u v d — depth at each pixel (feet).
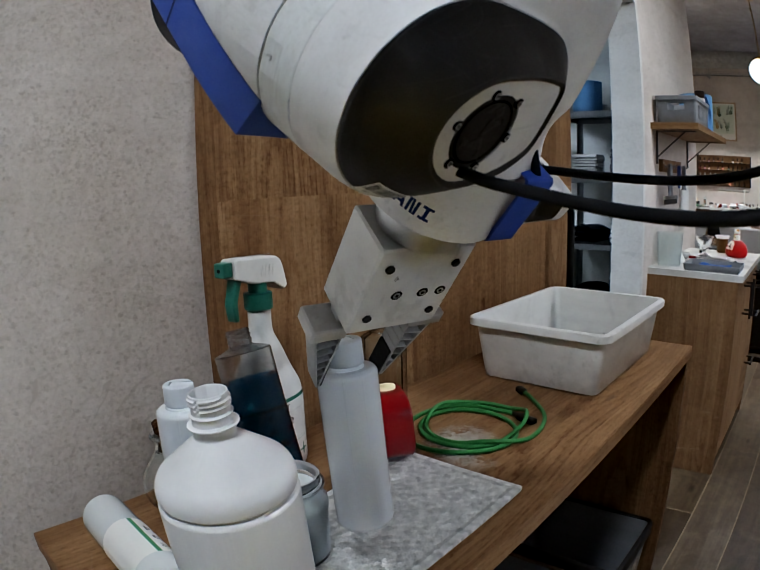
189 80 2.335
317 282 2.764
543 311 3.998
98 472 2.198
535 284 4.522
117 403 2.256
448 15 0.549
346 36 0.561
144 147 2.226
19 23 1.668
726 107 26.259
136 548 1.463
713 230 21.394
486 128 0.656
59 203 1.976
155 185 2.291
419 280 1.221
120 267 2.215
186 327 2.489
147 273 2.314
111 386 2.230
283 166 2.525
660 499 4.020
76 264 2.064
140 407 2.343
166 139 2.298
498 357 3.301
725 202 27.417
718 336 7.212
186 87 2.330
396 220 1.020
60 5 1.795
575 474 2.193
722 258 7.967
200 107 2.269
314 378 1.461
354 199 2.890
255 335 2.149
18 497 1.900
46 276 1.970
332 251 2.816
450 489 2.105
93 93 2.008
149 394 2.373
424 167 0.643
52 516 2.023
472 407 2.917
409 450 2.301
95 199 2.092
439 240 1.028
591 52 0.795
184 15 0.704
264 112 0.716
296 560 1.134
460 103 0.587
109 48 2.019
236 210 2.366
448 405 2.920
